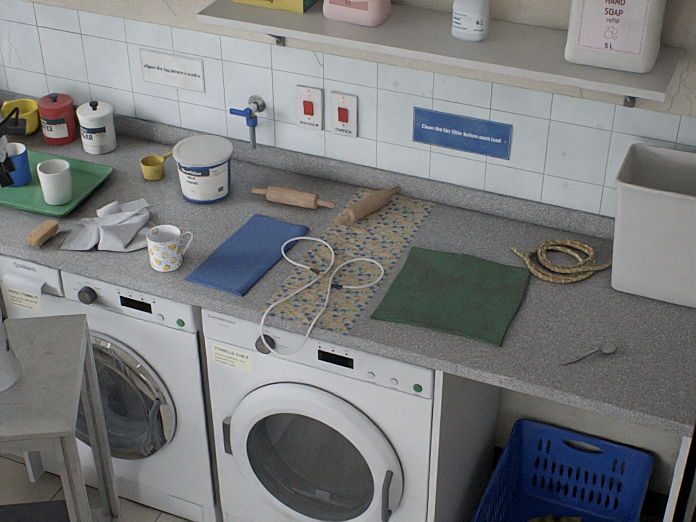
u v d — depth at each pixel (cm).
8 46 320.2
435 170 284.0
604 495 314.1
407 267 262.1
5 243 272.2
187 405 286.7
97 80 313.5
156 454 299.3
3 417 235.1
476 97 268.0
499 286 256.0
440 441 253.8
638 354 236.0
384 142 285.7
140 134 315.8
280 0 258.9
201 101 302.6
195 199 286.7
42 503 289.4
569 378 229.6
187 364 278.0
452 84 268.7
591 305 250.5
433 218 281.2
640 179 255.2
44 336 258.0
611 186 266.2
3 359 240.5
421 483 267.0
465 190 281.7
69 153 310.0
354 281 258.4
